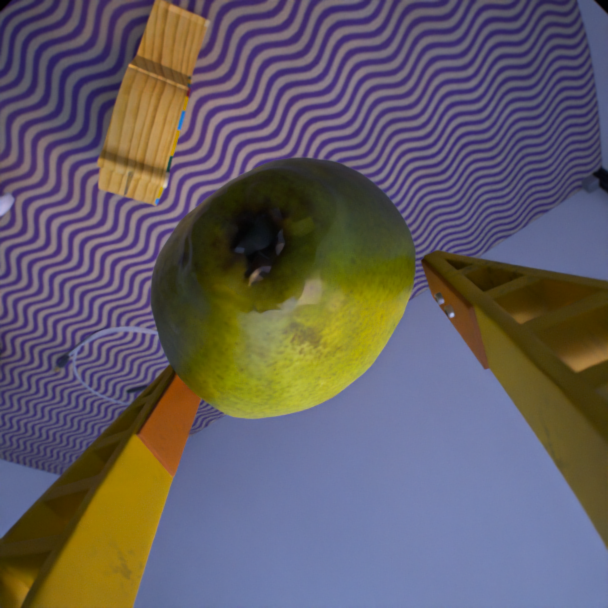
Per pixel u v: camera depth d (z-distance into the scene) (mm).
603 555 326
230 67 329
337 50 338
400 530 466
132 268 463
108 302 492
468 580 393
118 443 77
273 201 64
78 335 521
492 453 447
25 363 535
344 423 592
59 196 375
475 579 389
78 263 439
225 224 64
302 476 591
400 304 83
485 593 376
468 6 326
